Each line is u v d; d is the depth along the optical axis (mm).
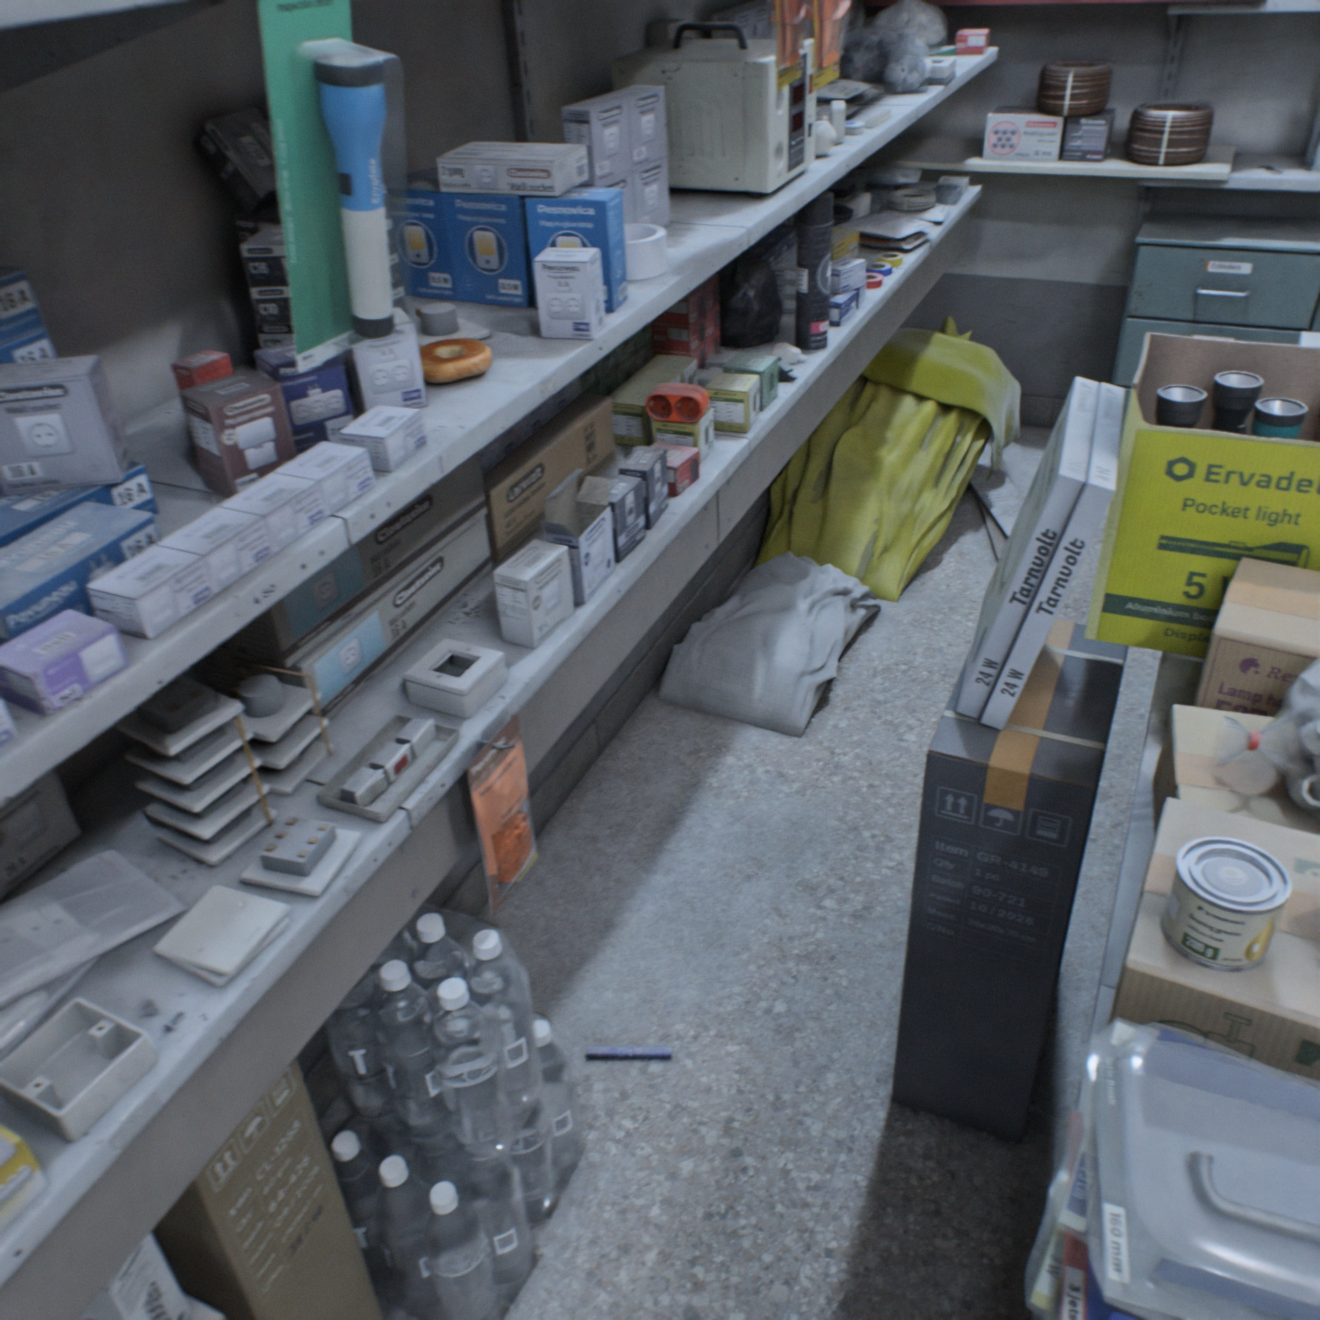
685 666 2722
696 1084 1896
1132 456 1327
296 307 948
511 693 1397
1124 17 3256
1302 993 828
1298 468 1265
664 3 2203
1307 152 3100
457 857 1386
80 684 828
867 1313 1591
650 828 2400
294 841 1153
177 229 1288
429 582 1506
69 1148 923
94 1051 994
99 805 1264
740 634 2702
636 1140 1819
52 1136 932
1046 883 1495
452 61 1664
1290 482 1276
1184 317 3291
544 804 2394
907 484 3157
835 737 2617
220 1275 1276
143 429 1234
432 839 1326
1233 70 3218
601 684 1665
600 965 2109
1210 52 3218
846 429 3249
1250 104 3242
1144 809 1209
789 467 3262
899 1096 1841
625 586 1628
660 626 2801
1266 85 3206
